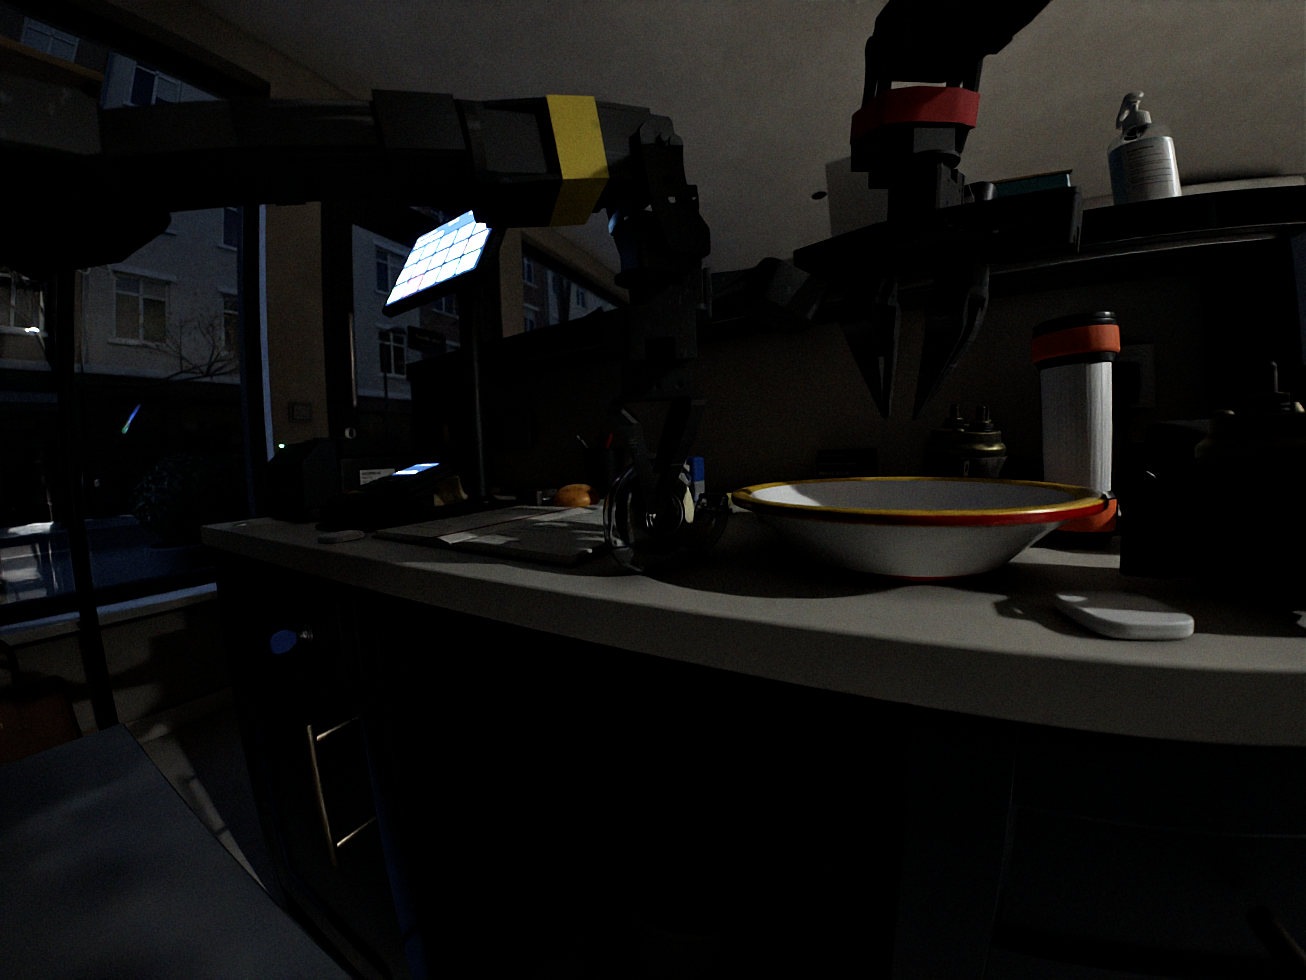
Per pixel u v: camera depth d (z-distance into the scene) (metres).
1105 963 0.133
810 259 0.260
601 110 0.199
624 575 0.261
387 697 0.416
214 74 1.271
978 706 0.145
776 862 0.492
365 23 1.347
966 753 0.157
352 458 0.636
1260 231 0.314
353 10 1.290
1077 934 0.142
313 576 0.482
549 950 0.608
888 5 0.190
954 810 0.160
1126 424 0.446
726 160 2.278
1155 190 0.407
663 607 0.207
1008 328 0.528
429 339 2.070
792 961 0.575
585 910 0.675
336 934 0.509
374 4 1.282
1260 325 0.348
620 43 1.541
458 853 0.479
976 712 0.146
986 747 0.154
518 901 0.561
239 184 0.151
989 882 0.154
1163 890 0.128
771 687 0.714
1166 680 0.118
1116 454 0.481
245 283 1.420
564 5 1.371
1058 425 0.262
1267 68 1.311
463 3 1.327
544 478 0.930
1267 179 1.946
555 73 1.662
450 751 0.480
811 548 0.239
